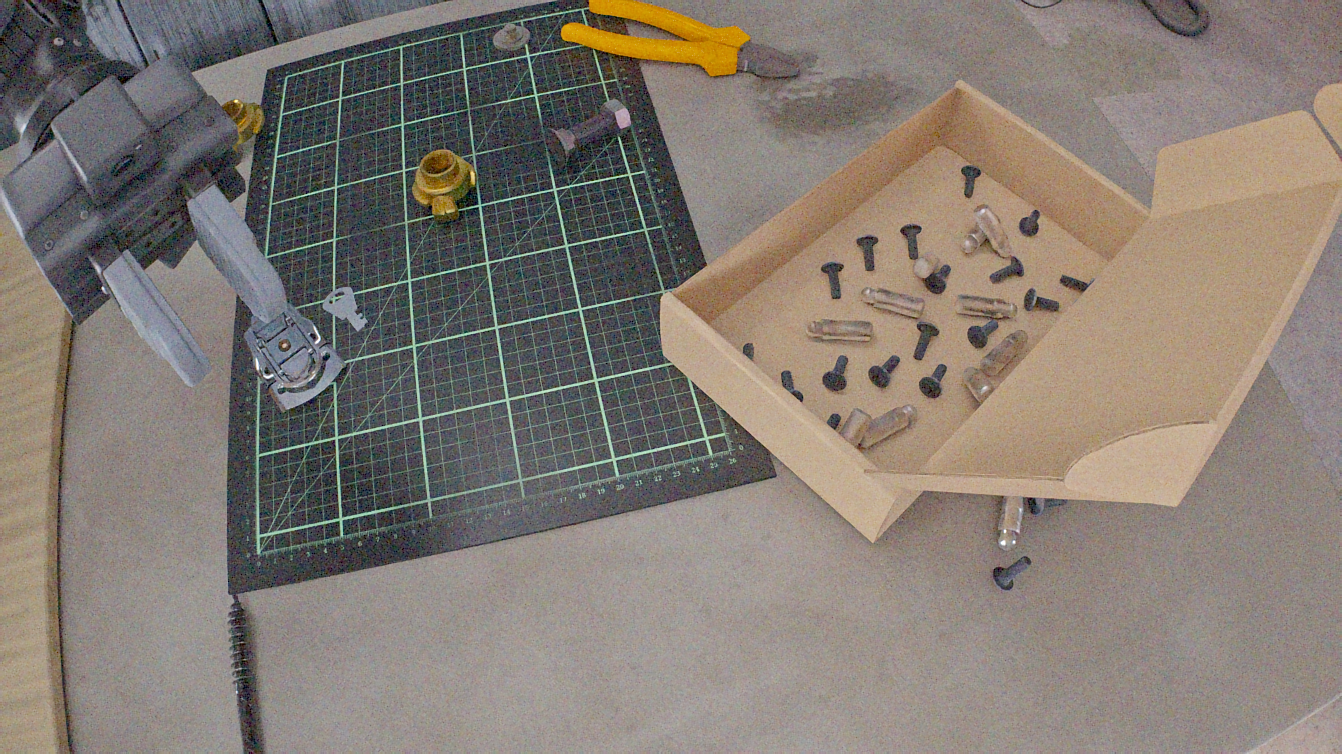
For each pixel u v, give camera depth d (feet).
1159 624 1.317
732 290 1.603
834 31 2.136
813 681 1.286
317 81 2.044
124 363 1.595
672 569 1.385
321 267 1.708
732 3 2.201
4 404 1.476
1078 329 1.349
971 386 1.488
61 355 1.559
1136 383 1.091
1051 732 1.230
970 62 2.081
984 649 1.308
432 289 1.674
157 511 1.419
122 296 0.861
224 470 1.468
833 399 1.536
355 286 1.680
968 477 0.962
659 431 1.507
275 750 1.203
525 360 1.585
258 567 1.359
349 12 2.444
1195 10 7.040
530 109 1.955
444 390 1.550
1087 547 1.396
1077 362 1.254
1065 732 1.229
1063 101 2.011
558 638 1.322
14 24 0.852
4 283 1.660
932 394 1.521
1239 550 1.381
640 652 1.312
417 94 1.997
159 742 1.189
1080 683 1.270
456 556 1.392
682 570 1.384
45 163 0.832
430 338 1.611
